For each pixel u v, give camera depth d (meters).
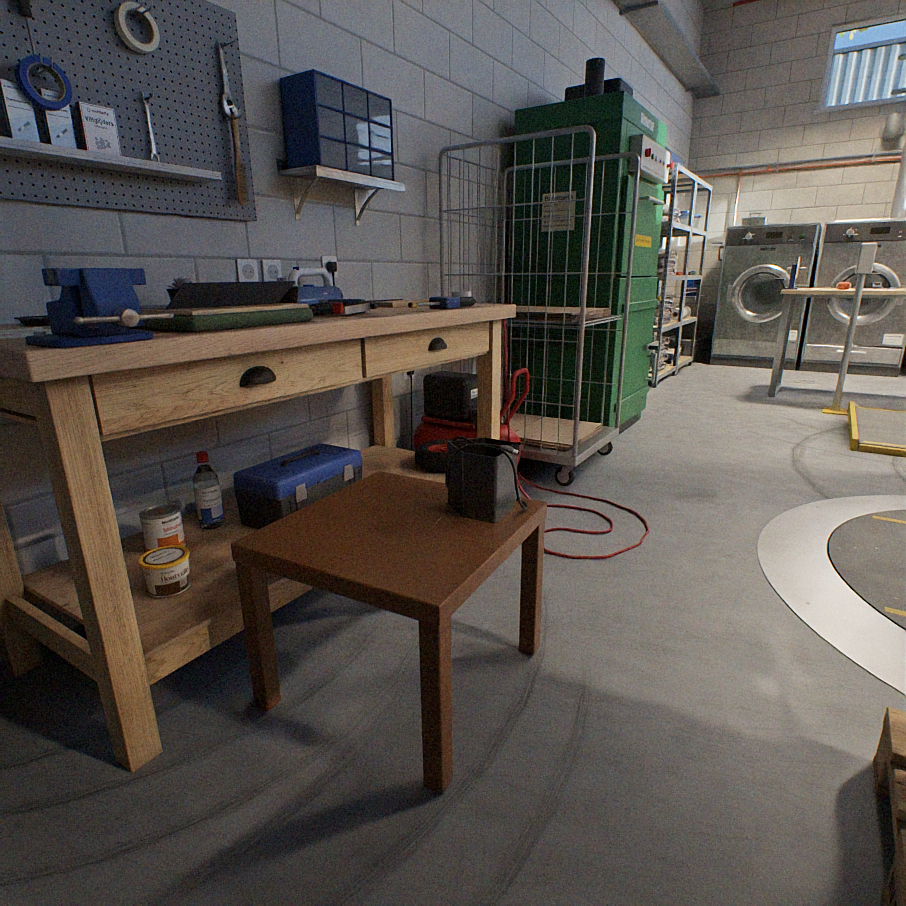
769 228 5.961
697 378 5.770
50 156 1.412
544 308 3.047
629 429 3.888
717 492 2.751
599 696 1.425
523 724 1.339
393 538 1.282
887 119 5.747
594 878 0.995
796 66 6.215
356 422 2.648
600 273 3.107
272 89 2.007
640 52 5.027
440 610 1.021
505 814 1.115
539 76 3.585
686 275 5.675
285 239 2.153
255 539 1.283
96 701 1.424
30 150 1.351
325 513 1.422
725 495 2.712
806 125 6.296
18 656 1.511
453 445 1.395
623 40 4.655
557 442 2.785
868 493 2.721
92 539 1.070
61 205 1.526
